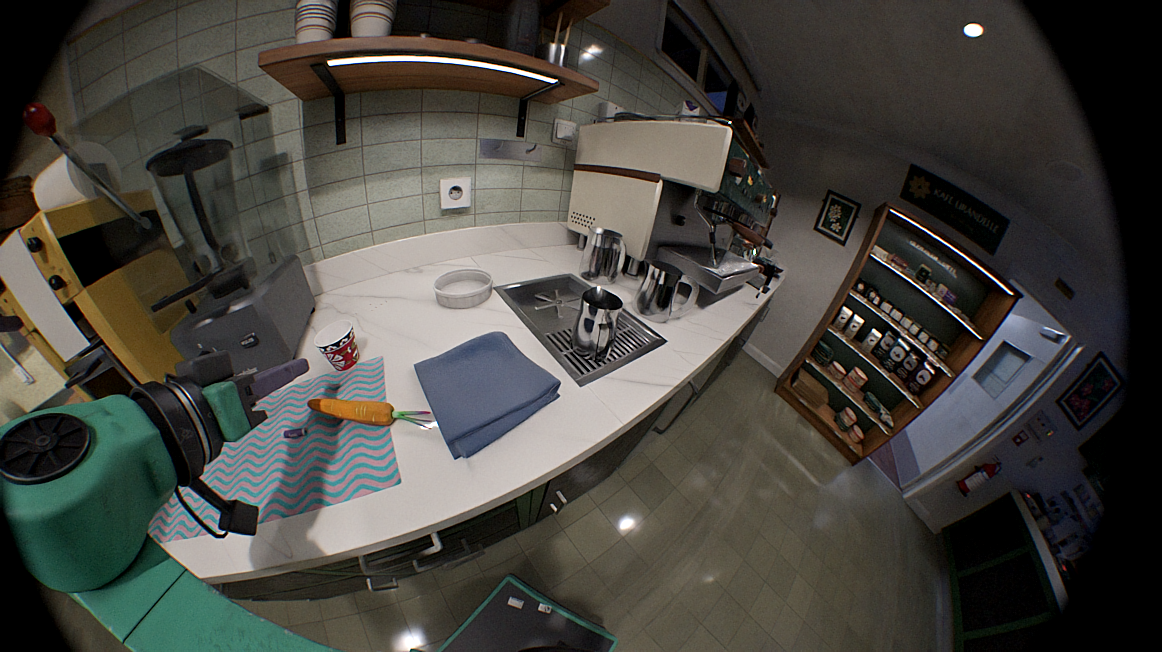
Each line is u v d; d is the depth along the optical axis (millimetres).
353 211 403
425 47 166
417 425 240
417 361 319
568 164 655
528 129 518
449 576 584
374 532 134
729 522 796
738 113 685
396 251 527
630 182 507
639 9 308
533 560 700
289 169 240
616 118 474
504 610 404
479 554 483
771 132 1077
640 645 393
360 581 289
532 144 554
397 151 382
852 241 874
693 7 293
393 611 397
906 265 453
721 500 904
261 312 181
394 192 442
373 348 325
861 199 689
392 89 273
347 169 334
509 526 522
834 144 683
